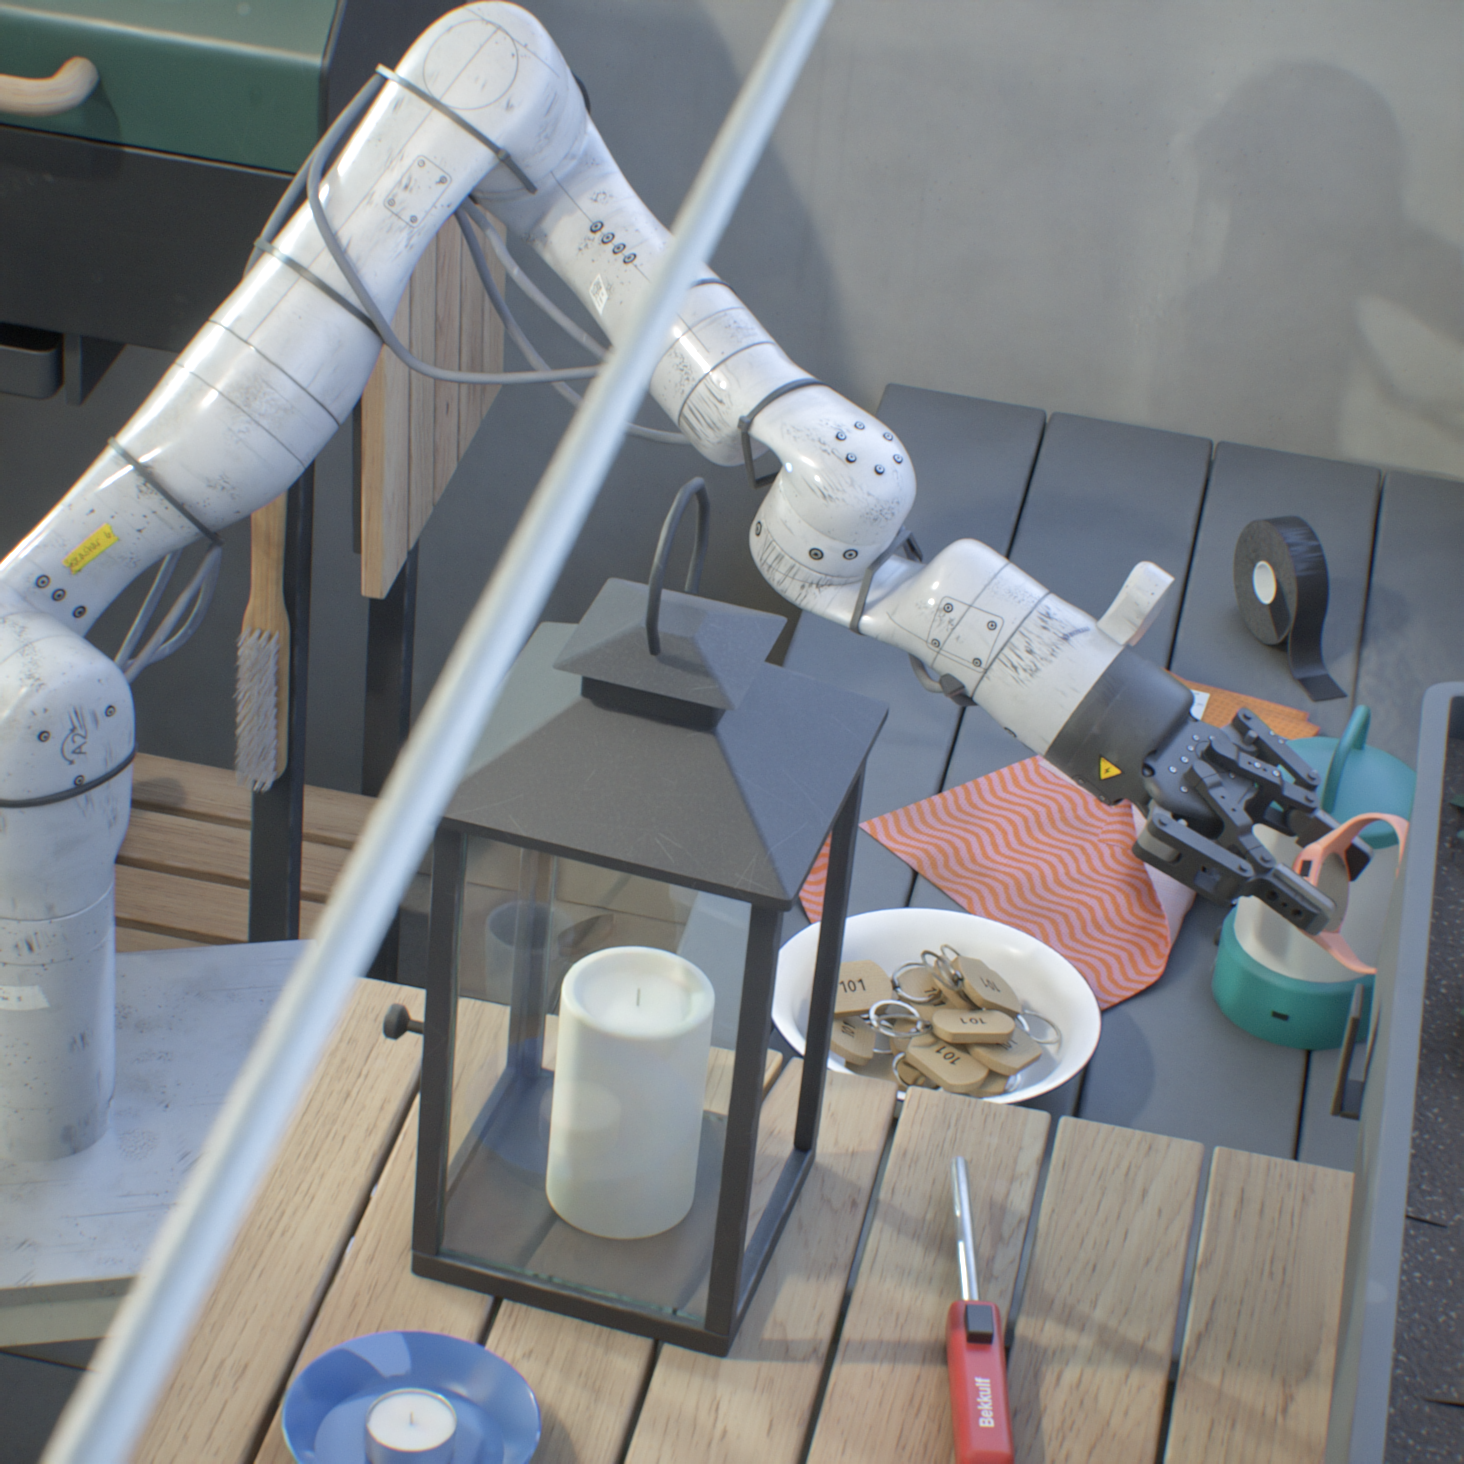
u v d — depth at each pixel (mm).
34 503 3121
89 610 2146
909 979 2175
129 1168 2231
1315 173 2749
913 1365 1719
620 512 3014
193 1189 241
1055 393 2883
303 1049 254
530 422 2987
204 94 2322
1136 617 2008
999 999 2156
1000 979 2181
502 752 1601
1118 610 2013
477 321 2656
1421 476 2812
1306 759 2184
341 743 3185
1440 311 2786
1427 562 2707
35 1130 2215
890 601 2043
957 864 2345
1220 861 1970
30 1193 2205
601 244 2128
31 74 2338
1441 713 1644
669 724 1597
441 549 3065
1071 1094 2170
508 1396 1658
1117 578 2651
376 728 2924
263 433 2092
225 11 2311
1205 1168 2124
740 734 1604
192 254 2381
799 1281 1759
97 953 2174
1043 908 2314
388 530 2493
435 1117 1687
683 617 1609
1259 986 2213
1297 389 2841
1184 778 2007
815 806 1613
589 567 3046
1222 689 2543
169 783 2935
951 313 2865
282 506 2457
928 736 2464
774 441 2024
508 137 2103
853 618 2043
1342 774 2173
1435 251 2762
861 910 2299
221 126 2331
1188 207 2783
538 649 1693
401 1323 1713
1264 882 1987
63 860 2119
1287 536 2551
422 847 3225
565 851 1584
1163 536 2705
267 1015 2361
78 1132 2230
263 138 2329
